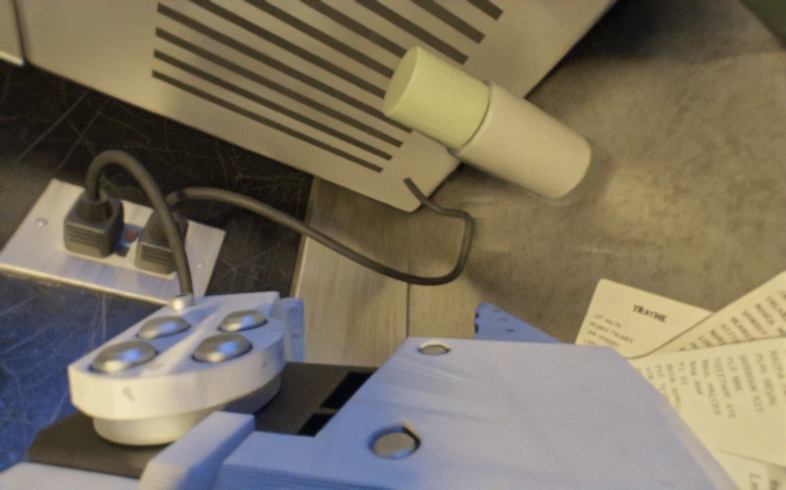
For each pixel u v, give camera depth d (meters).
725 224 0.153
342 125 0.279
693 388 0.144
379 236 0.380
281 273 0.334
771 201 0.143
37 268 0.246
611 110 0.221
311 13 0.219
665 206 0.177
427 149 0.295
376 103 0.264
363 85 0.252
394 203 0.344
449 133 0.186
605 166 0.213
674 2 0.207
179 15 0.220
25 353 0.229
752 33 0.167
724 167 0.160
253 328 0.053
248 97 0.261
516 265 0.249
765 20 0.146
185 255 0.211
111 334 0.254
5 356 0.224
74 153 0.297
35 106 0.300
